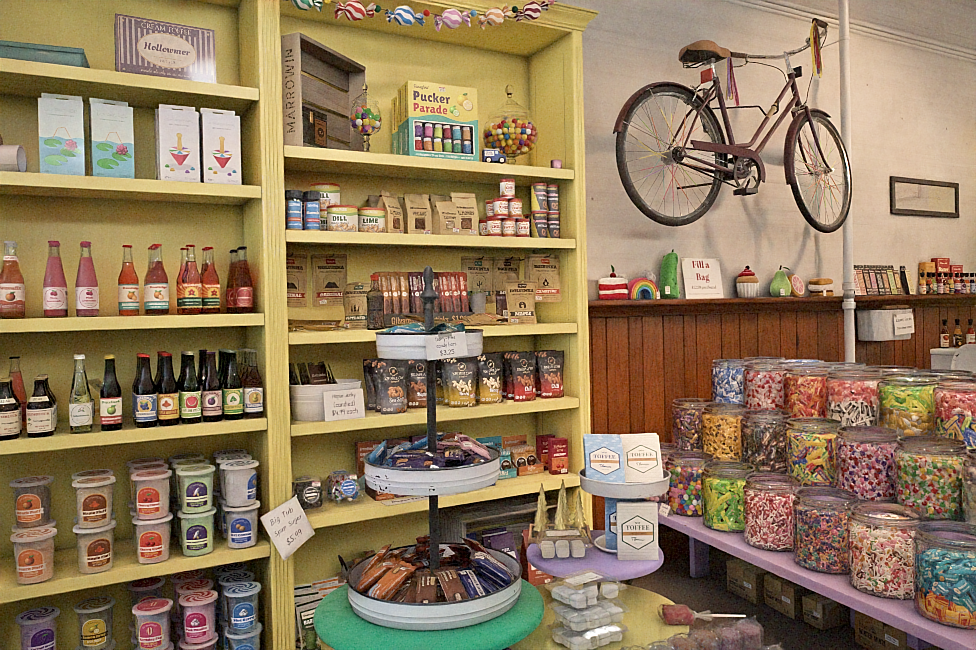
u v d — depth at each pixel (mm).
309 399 2646
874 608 2267
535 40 3238
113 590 2620
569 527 2046
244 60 2738
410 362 2948
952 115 5159
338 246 3014
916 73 4961
